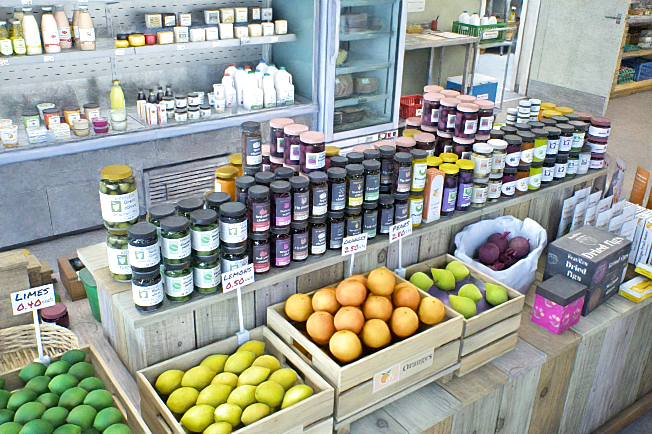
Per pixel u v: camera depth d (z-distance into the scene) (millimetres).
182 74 4634
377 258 2035
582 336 2060
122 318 1743
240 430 1397
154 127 3982
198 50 4640
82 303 2135
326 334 1641
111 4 4172
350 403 1588
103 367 1528
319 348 1727
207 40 4251
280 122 1921
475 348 1845
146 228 1517
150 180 4092
